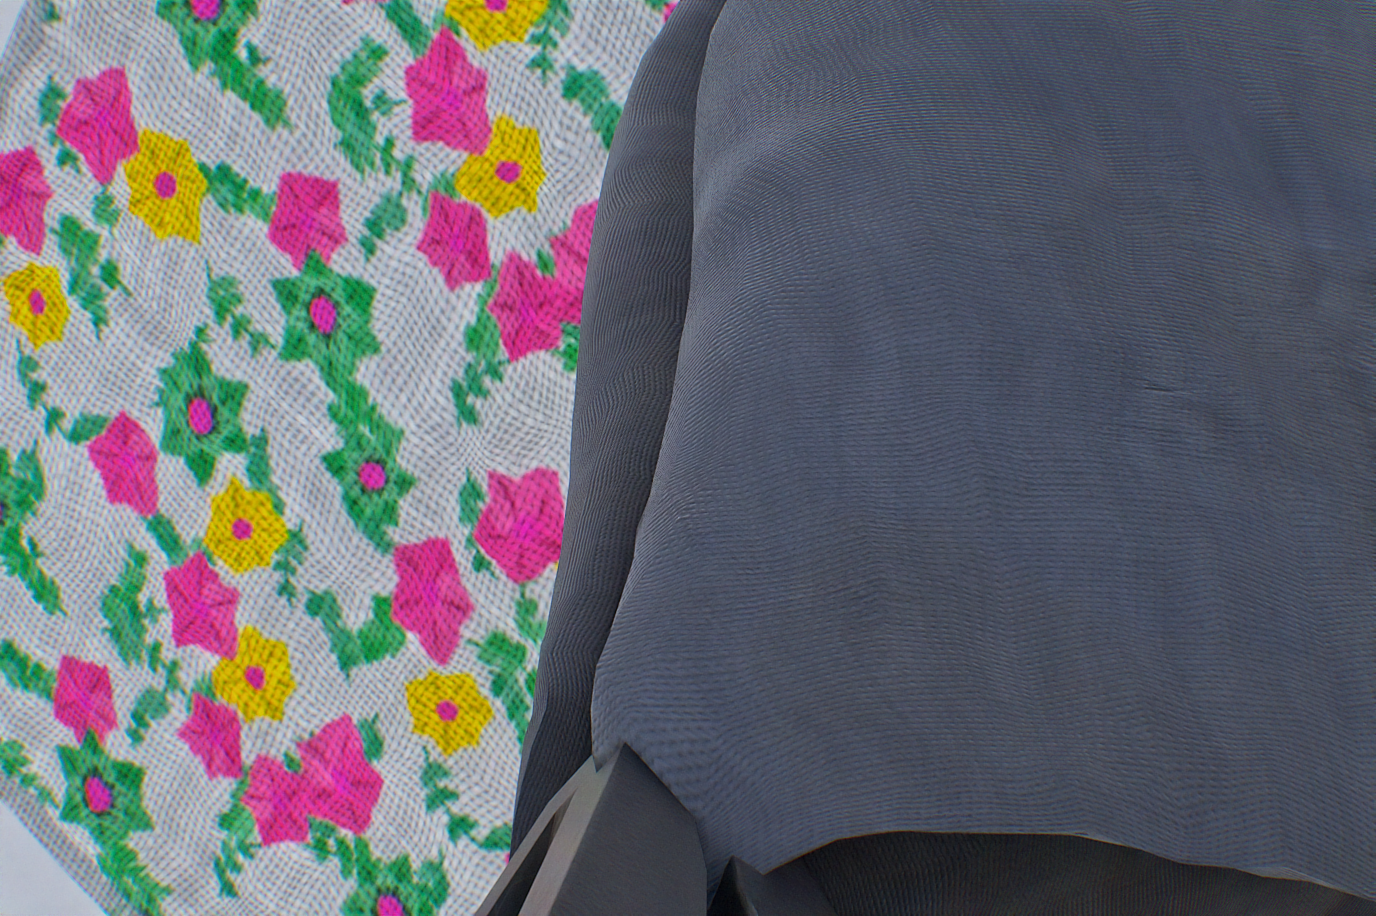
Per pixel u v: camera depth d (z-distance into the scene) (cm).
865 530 17.9
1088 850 20.0
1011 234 19.8
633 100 27.8
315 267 34.8
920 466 18.3
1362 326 20.9
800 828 16.4
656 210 26.0
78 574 37.6
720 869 16.4
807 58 21.3
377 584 35.2
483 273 33.7
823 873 18.7
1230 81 21.9
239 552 36.2
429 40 33.5
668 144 27.0
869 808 16.6
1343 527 19.7
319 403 35.2
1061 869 19.9
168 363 36.2
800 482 18.0
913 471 18.3
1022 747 17.3
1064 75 21.1
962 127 20.4
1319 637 19.0
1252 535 19.2
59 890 39.0
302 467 35.5
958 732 17.2
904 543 18.0
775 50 21.6
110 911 38.4
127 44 35.7
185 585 36.7
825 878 18.7
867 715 17.0
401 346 34.4
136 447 36.7
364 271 34.5
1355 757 18.6
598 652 20.6
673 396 19.1
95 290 36.6
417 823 35.6
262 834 36.8
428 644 35.0
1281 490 19.6
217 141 35.2
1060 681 17.8
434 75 33.5
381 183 34.1
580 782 17.4
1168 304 20.0
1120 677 18.0
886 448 18.4
